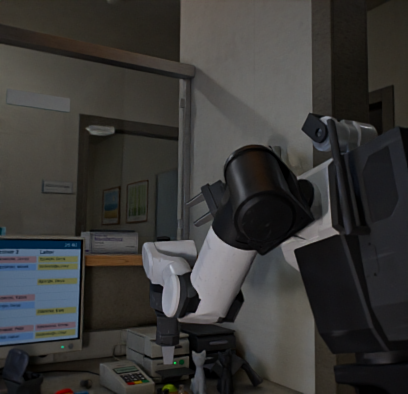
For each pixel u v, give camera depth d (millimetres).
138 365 1526
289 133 1512
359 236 770
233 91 1787
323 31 1395
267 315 1551
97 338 1788
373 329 734
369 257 748
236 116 1761
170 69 1977
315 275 827
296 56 1505
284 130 1533
